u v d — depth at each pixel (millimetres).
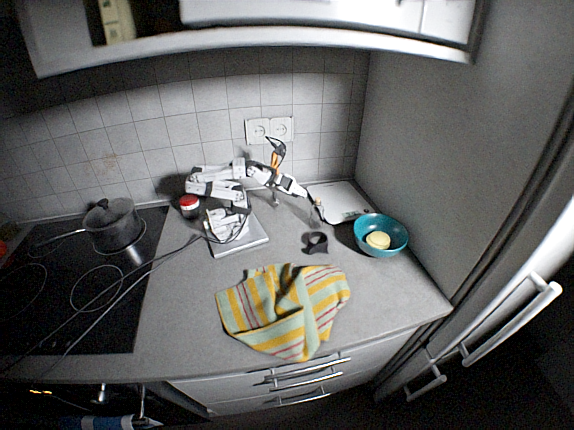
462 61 340
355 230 639
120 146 663
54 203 698
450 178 468
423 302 505
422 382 909
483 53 324
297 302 464
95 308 456
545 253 309
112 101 579
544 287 312
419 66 487
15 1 157
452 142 445
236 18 256
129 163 704
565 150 246
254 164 563
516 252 338
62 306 446
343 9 271
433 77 455
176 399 535
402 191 652
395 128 635
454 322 496
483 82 341
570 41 190
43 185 648
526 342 1145
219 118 700
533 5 217
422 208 576
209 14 243
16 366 319
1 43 380
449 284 500
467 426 854
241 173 553
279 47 612
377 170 770
